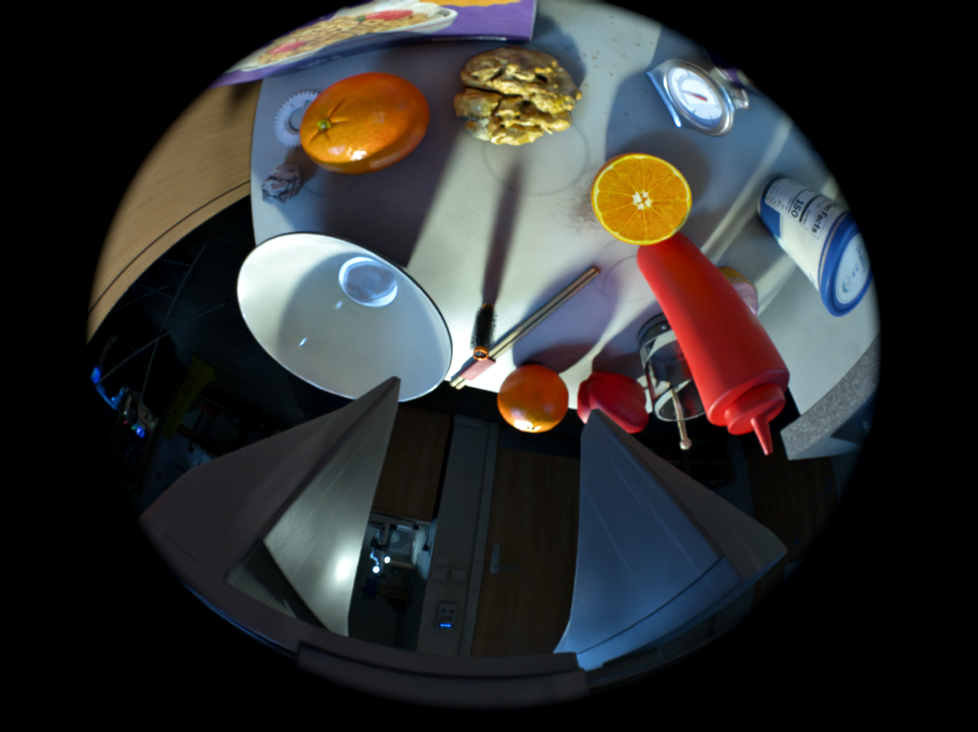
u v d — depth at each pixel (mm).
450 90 135
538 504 1647
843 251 64
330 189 197
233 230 955
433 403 1861
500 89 121
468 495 1586
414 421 1842
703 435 1996
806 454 162
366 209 213
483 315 266
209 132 109
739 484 1713
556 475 1821
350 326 283
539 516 1590
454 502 1534
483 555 1330
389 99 99
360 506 63
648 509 52
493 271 252
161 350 2023
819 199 74
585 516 76
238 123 138
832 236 69
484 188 195
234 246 1026
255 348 1649
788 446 171
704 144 130
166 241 133
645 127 136
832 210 63
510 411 303
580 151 163
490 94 124
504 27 70
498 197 200
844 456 685
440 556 1271
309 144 109
